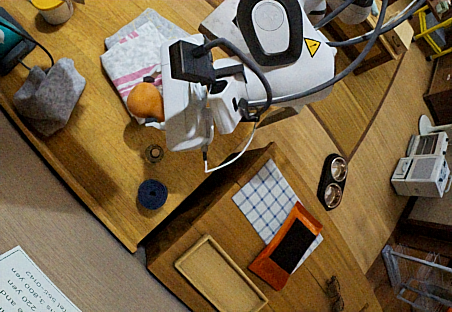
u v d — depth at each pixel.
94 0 0.590
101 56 0.543
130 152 0.577
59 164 0.544
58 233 0.332
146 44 0.521
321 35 0.752
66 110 0.544
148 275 0.520
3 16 0.575
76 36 0.586
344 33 1.294
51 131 0.561
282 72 0.286
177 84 0.404
